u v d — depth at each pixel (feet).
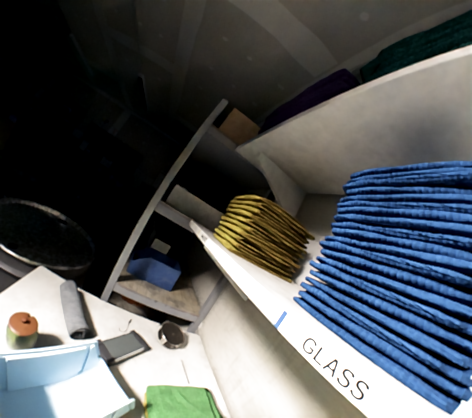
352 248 0.489
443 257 0.227
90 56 6.140
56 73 8.387
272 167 1.873
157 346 1.555
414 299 0.275
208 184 5.589
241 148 1.989
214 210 2.605
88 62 6.816
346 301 0.420
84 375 0.728
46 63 7.762
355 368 0.215
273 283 0.796
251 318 1.708
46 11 3.023
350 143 0.971
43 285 1.182
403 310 0.273
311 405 0.725
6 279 1.115
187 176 6.425
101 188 9.641
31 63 7.104
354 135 0.892
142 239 4.151
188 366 1.496
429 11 0.731
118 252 8.806
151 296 2.122
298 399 0.816
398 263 0.332
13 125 6.750
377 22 1.412
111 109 10.849
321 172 1.492
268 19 2.401
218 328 2.017
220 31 3.138
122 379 0.935
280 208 1.206
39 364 0.467
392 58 0.589
